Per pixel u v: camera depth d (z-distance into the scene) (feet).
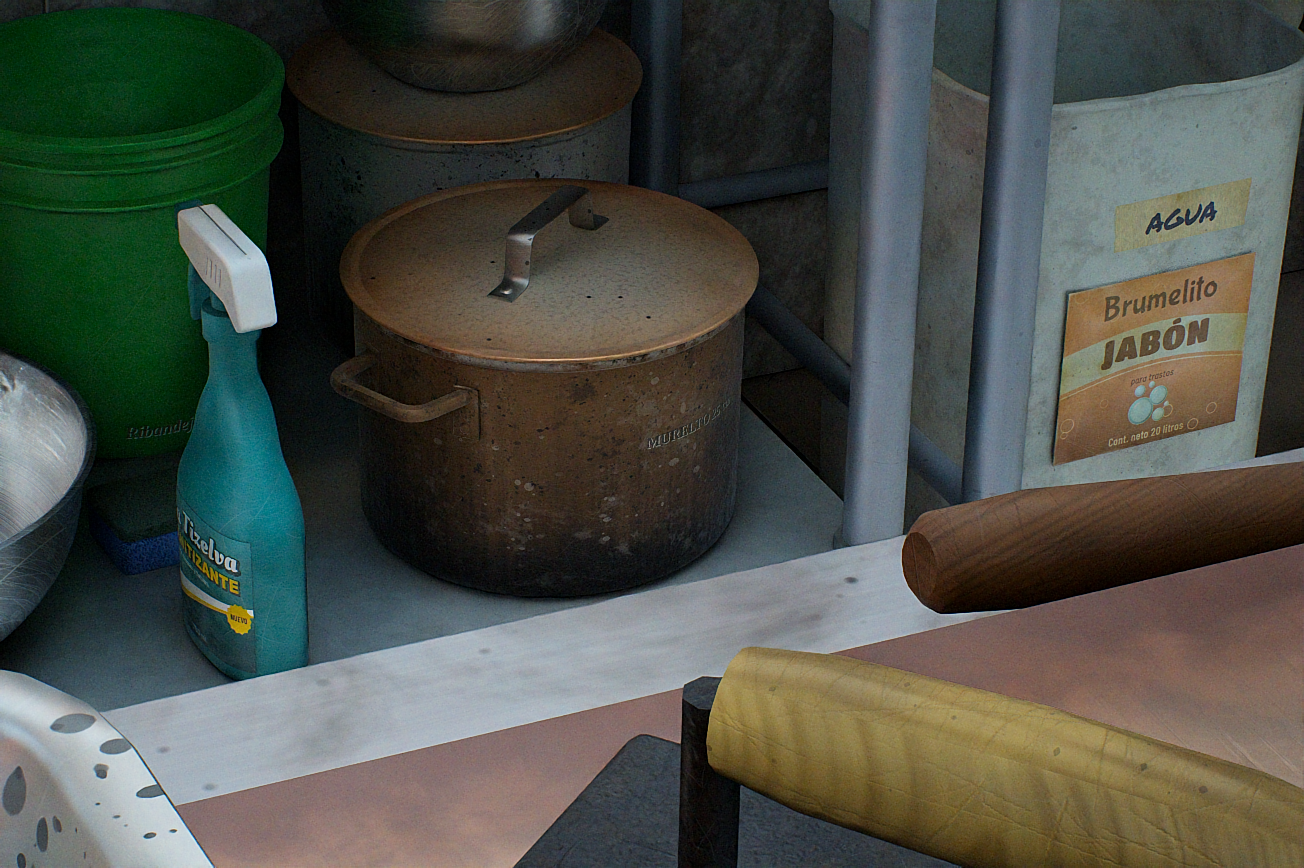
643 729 2.147
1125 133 7.040
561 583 6.640
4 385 6.711
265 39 7.917
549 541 6.591
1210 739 2.148
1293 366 9.074
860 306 6.563
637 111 8.197
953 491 7.063
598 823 1.991
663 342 6.436
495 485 6.543
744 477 7.136
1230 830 1.684
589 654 2.622
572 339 6.436
